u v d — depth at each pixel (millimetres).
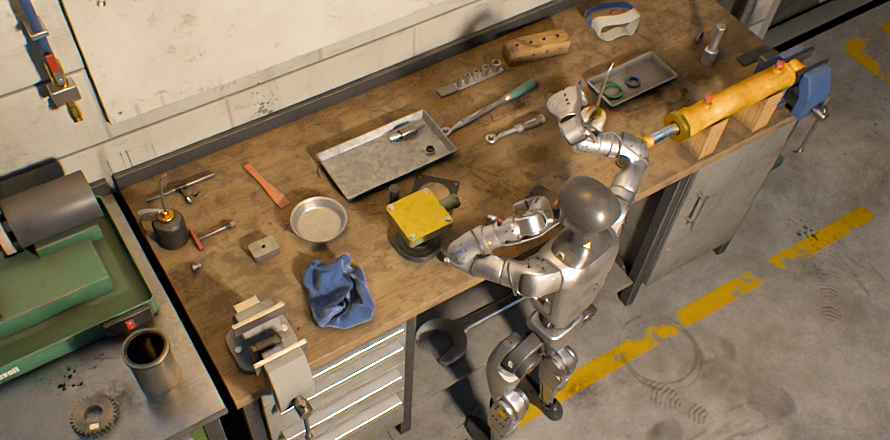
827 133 3873
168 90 2230
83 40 1992
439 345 2974
